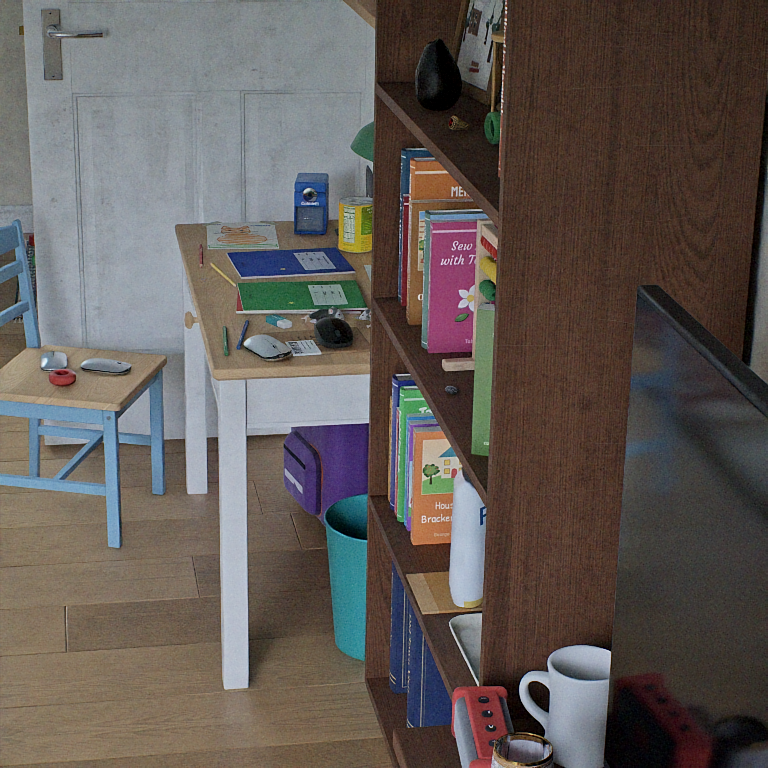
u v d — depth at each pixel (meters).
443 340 2.614
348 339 3.098
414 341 2.667
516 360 2.057
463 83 2.662
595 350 2.070
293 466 3.889
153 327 4.227
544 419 2.089
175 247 4.169
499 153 2.164
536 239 2.010
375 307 2.850
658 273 2.051
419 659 2.863
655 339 1.727
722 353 1.585
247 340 3.096
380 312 2.806
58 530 3.847
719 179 2.024
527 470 2.108
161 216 4.138
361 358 3.060
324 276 3.520
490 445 2.100
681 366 1.657
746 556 1.515
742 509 1.520
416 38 2.740
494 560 2.142
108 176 4.084
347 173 4.181
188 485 4.034
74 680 3.240
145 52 3.999
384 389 2.931
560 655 2.091
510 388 2.067
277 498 4.030
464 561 2.565
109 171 4.080
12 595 3.554
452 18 2.739
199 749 3.028
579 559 2.162
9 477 3.768
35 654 3.331
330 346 3.090
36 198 4.068
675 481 1.688
